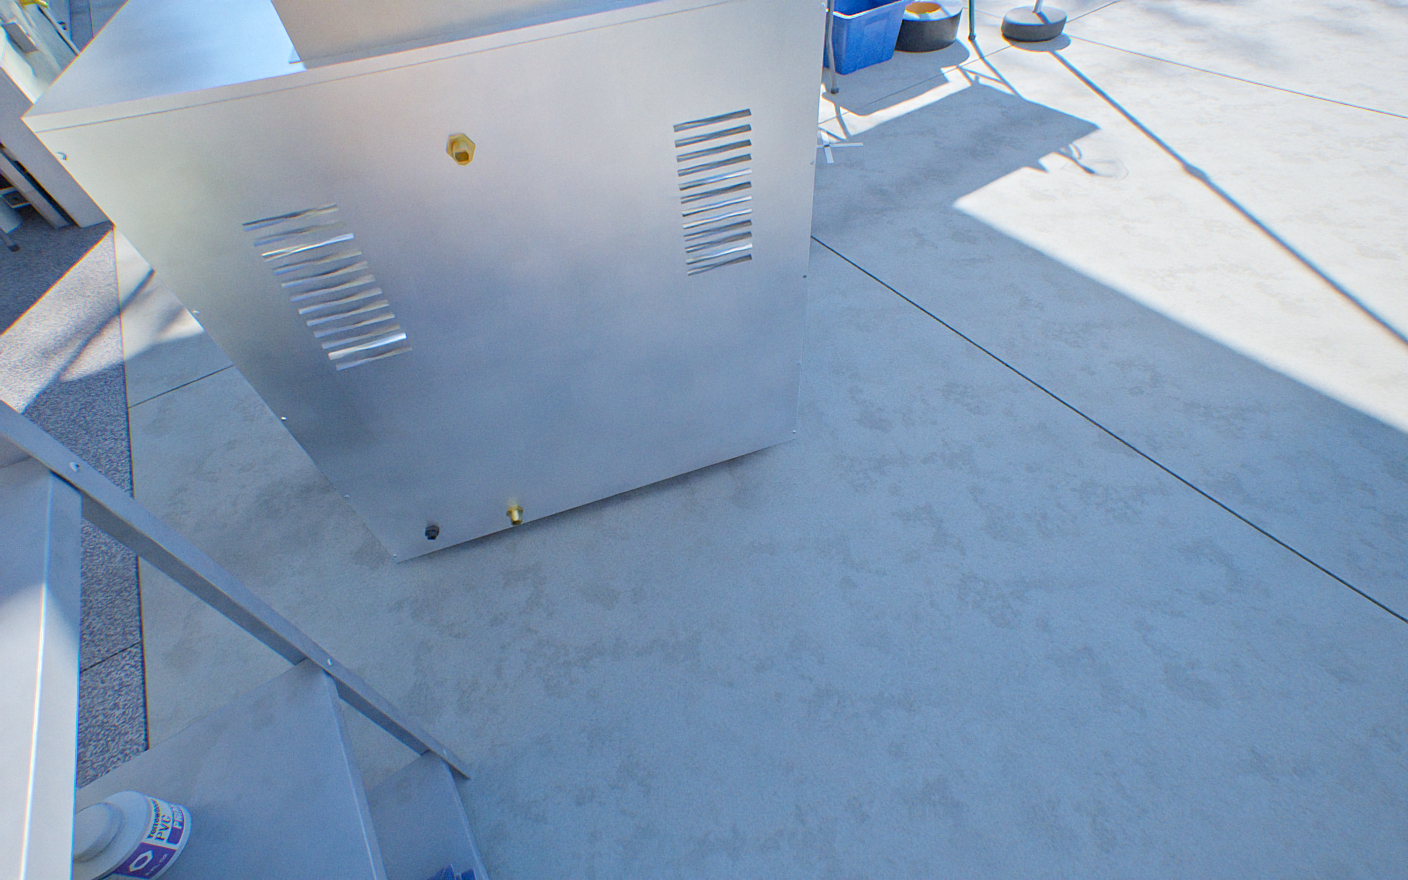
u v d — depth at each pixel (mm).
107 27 949
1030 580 1408
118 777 755
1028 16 3314
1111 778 1154
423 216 947
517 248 1030
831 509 1568
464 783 1230
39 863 337
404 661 1399
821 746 1223
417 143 874
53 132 750
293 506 1704
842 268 2192
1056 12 3327
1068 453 1620
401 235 956
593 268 1101
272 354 1024
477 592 1495
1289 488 1509
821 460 1667
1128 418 1678
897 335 1953
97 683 1425
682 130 971
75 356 2208
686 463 1563
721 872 1106
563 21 827
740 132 1003
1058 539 1467
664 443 1485
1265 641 1289
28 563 450
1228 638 1297
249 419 1936
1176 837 1094
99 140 767
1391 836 1082
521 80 860
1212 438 1617
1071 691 1253
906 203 2427
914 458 1648
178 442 1896
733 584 1458
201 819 718
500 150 915
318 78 788
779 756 1218
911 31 3302
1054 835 1106
